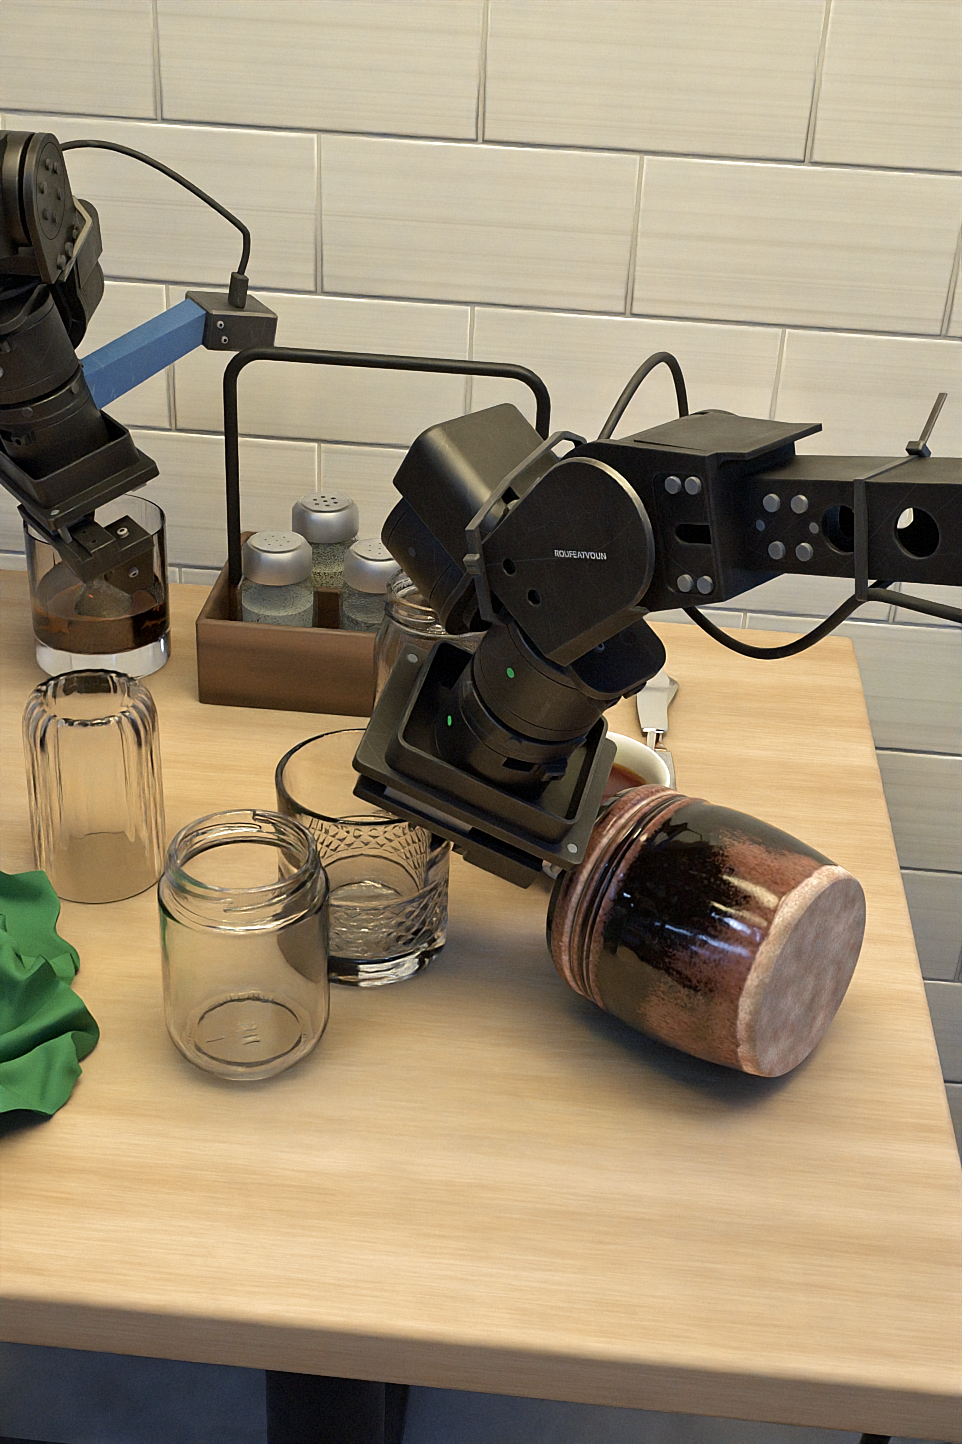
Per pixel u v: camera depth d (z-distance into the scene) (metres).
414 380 1.170
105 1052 0.766
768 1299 0.663
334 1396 1.064
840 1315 0.658
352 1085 0.755
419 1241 0.680
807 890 0.718
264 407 1.190
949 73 1.044
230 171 1.112
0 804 0.931
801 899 0.714
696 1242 0.686
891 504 0.540
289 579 1.003
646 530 0.580
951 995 1.385
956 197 1.079
